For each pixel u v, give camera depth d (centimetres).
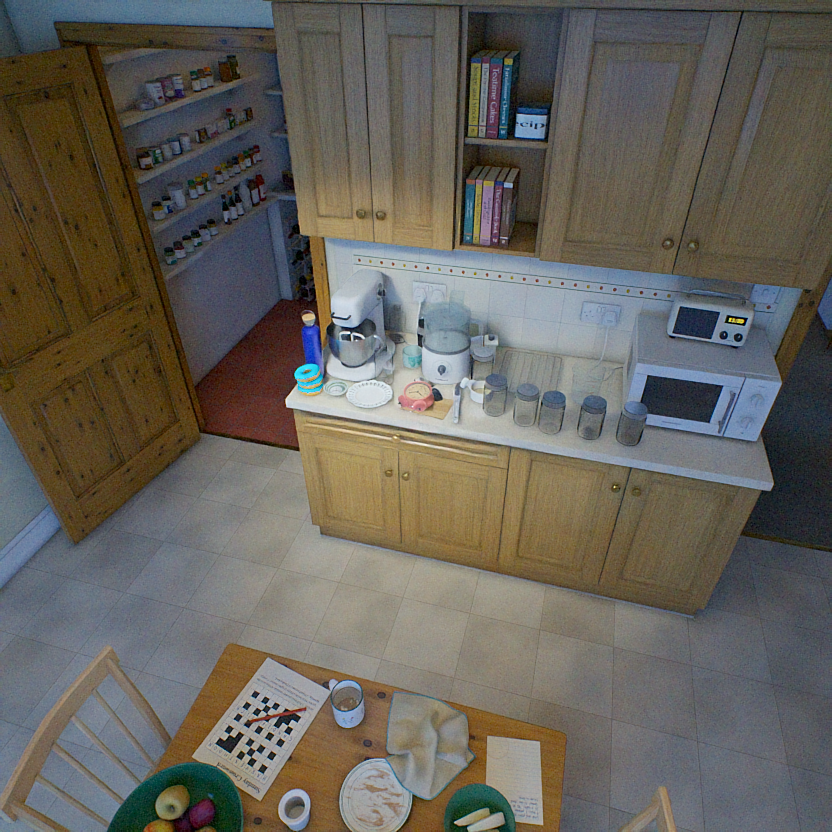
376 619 262.0
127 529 302.3
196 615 263.6
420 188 202.0
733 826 200.5
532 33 193.2
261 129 427.6
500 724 153.4
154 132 325.4
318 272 267.8
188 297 377.4
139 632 257.2
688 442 215.2
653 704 232.6
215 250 397.2
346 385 239.7
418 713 155.5
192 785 137.5
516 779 143.3
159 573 281.2
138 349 297.2
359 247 256.1
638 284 233.7
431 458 238.3
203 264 387.0
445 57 176.8
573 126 178.6
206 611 265.2
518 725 153.2
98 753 218.9
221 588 274.6
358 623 260.4
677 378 206.7
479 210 205.6
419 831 135.0
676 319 213.2
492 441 220.2
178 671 243.4
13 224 227.7
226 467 337.9
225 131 373.1
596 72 169.5
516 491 236.7
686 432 219.6
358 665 245.3
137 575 280.3
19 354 243.9
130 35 227.8
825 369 414.3
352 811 137.1
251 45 218.4
